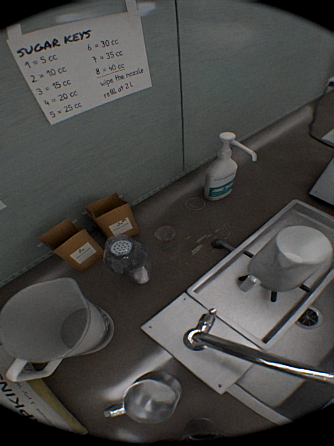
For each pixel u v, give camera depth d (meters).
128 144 0.542
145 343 0.474
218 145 0.810
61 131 0.414
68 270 0.597
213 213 0.684
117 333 0.490
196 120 0.641
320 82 1.024
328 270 0.528
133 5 0.319
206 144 0.756
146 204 0.725
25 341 0.370
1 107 0.321
